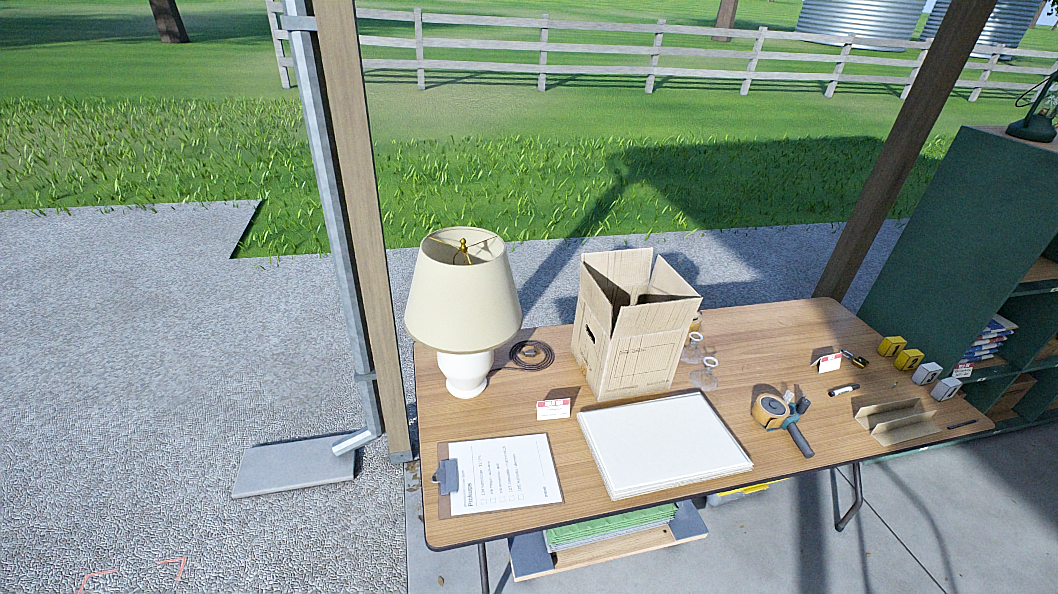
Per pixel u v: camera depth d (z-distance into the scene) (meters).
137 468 1.994
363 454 2.130
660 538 1.769
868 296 2.155
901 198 5.421
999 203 1.630
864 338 1.854
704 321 1.881
